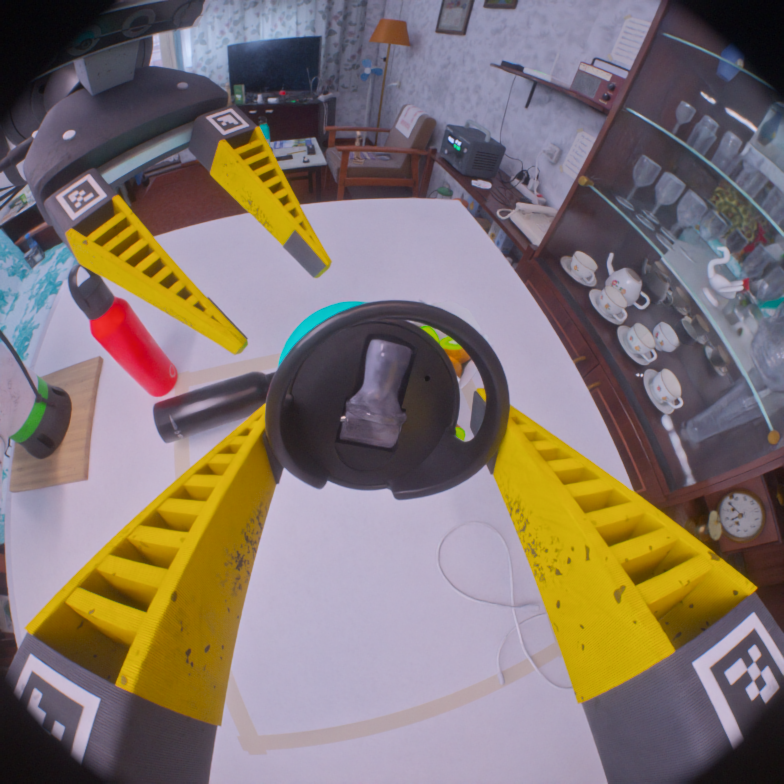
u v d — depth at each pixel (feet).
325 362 0.274
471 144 3.361
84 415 1.297
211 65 4.983
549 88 2.705
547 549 0.168
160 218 6.273
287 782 0.673
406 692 1.034
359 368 0.304
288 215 0.404
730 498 1.589
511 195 3.806
